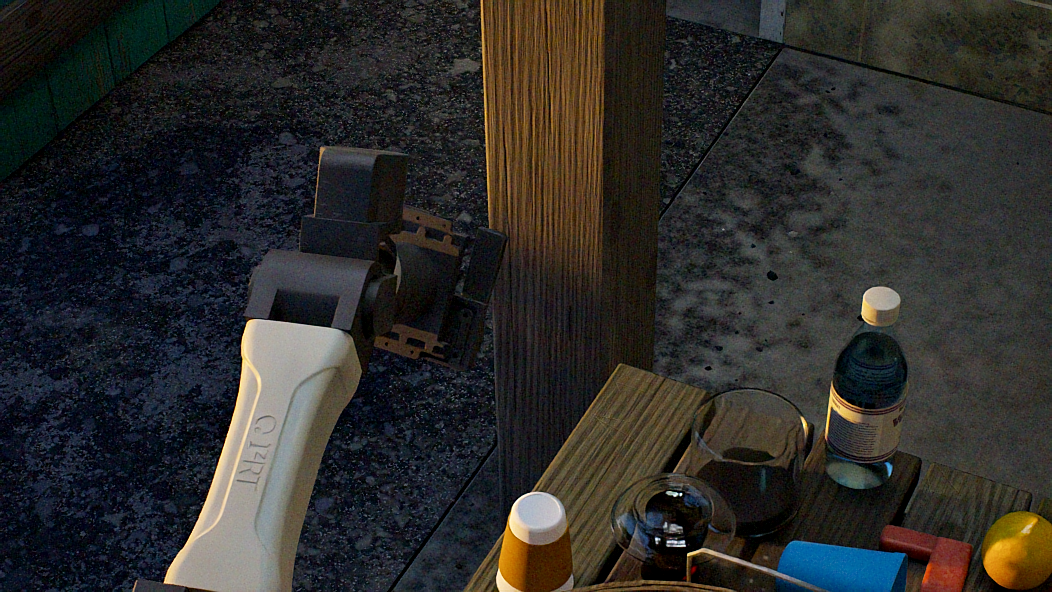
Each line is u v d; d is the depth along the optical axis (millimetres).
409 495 2505
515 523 1574
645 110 1954
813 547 1615
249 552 1060
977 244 2872
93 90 3150
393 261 1265
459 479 2525
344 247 1210
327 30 3348
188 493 2514
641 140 1970
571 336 2080
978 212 2930
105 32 3134
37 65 2964
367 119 3143
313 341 1134
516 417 2206
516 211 2000
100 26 3112
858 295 2789
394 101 3180
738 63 3247
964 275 2818
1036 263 2836
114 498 2509
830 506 1723
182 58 3291
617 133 1898
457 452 2563
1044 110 3134
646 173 2016
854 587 1578
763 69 3232
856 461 1706
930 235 2890
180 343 2737
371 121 3139
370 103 3177
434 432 2592
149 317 2781
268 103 3183
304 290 1154
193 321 2773
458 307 1339
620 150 1921
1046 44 3049
